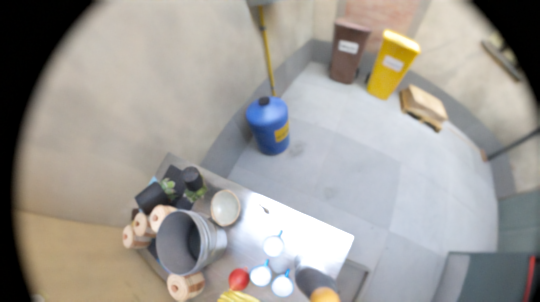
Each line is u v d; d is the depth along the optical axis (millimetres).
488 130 931
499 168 953
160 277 456
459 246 1003
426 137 1436
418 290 976
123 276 308
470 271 626
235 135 1302
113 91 279
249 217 491
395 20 767
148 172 636
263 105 977
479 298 401
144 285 352
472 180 1182
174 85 540
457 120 1333
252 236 473
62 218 203
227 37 609
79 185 272
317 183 1387
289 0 721
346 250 434
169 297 388
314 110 1647
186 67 534
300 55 1599
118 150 421
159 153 663
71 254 169
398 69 1085
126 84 315
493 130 844
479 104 816
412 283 1012
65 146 175
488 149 1129
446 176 1260
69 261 148
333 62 1492
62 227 185
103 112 282
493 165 1099
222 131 1107
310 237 457
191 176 410
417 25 650
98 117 270
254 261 450
